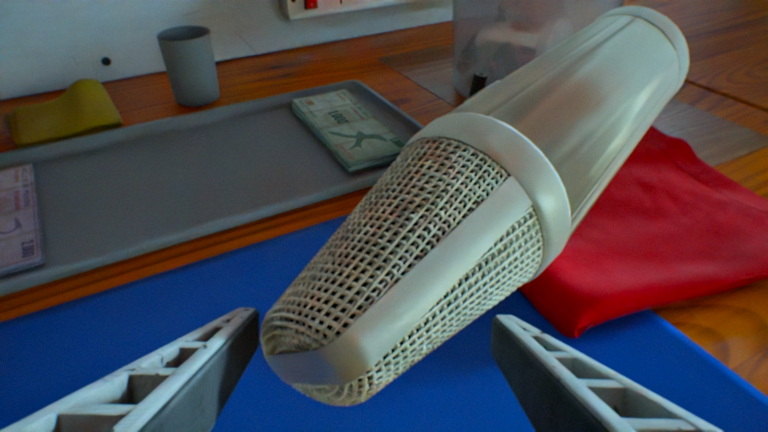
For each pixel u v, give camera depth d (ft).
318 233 1.326
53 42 2.022
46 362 1.009
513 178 0.446
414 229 0.403
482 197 0.431
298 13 2.295
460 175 0.443
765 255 1.158
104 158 1.650
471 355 1.011
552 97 0.511
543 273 1.103
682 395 0.934
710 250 1.214
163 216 1.394
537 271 0.492
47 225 1.367
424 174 0.454
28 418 0.222
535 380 0.326
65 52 2.058
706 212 1.348
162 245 1.278
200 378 0.291
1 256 1.228
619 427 0.230
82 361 1.010
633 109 0.562
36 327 1.082
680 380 0.959
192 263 1.239
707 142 1.694
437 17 2.774
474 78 1.757
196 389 0.284
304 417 0.908
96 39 2.086
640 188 1.429
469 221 0.413
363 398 0.385
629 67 0.577
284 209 1.396
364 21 2.590
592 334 1.049
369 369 0.353
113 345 1.041
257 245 1.290
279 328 0.399
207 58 1.900
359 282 0.379
